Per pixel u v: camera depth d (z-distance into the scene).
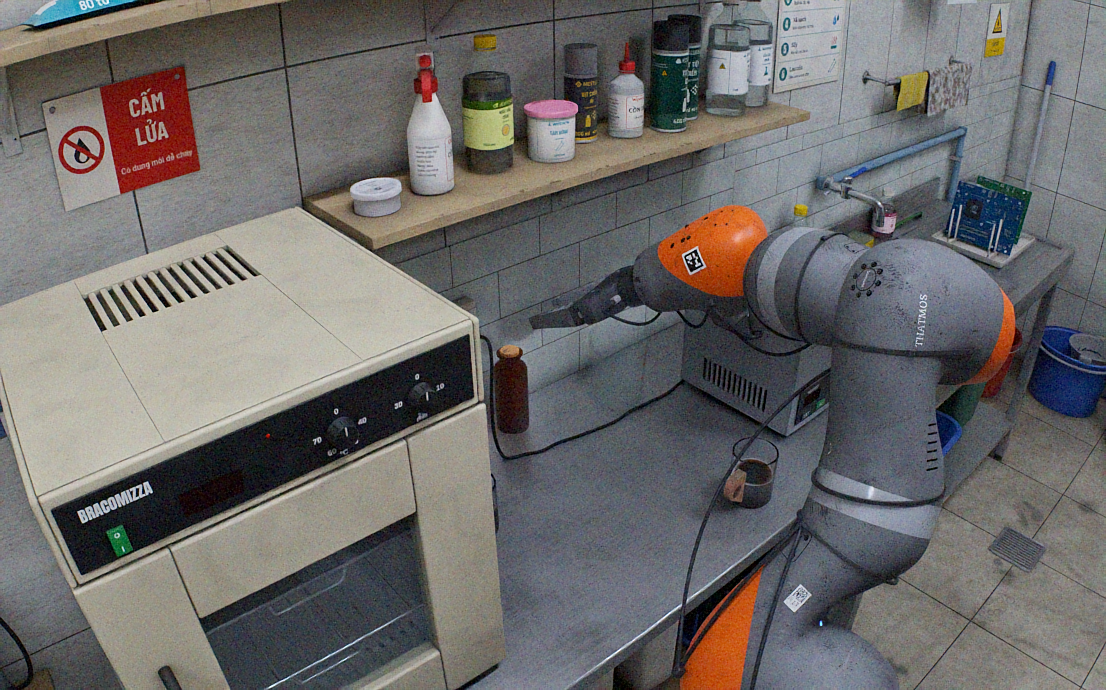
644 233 1.755
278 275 0.925
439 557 0.928
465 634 1.019
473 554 0.966
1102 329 3.037
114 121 0.964
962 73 2.350
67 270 0.998
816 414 1.606
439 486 0.883
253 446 0.705
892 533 0.732
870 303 0.734
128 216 1.032
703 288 1.109
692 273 1.109
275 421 0.712
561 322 1.275
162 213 1.065
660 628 1.195
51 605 1.144
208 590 0.727
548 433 1.595
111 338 0.805
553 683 1.093
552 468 1.504
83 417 0.681
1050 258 2.325
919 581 2.328
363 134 1.232
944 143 2.629
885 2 2.063
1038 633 2.101
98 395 0.712
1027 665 2.007
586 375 1.770
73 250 0.994
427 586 0.943
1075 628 2.098
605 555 1.311
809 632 0.767
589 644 1.153
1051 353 2.998
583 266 1.669
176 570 0.695
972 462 2.530
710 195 1.856
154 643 0.704
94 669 1.239
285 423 0.720
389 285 0.897
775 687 0.739
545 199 1.536
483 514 0.950
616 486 1.458
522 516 1.393
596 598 1.231
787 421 1.536
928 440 0.735
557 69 1.431
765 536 1.338
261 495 0.733
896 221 2.528
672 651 1.823
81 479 0.606
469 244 1.453
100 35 0.707
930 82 2.215
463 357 0.834
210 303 0.869
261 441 0.709
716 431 1.593
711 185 1.845
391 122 1.256
